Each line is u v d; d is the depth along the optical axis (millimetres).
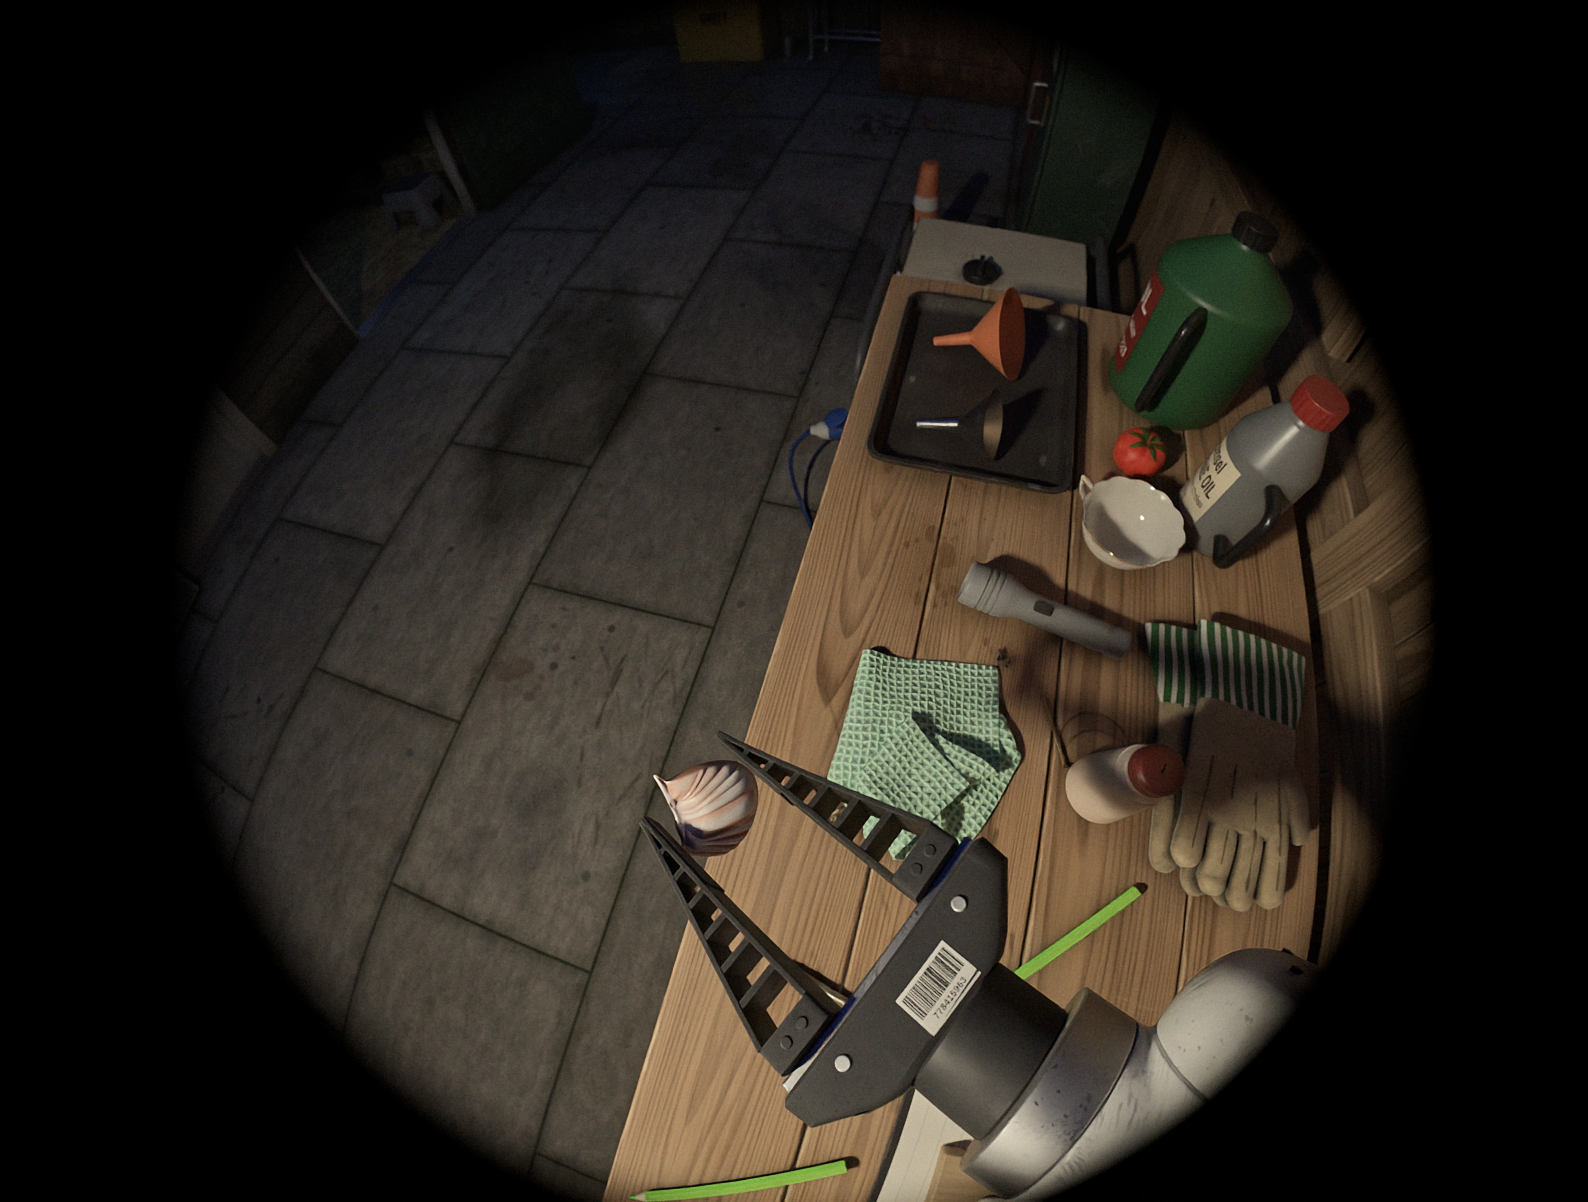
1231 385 564
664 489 1752
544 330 2130
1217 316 497
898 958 192
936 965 186
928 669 520
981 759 460
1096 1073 142
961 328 719
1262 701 464
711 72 3305
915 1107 375
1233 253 476
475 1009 1157
